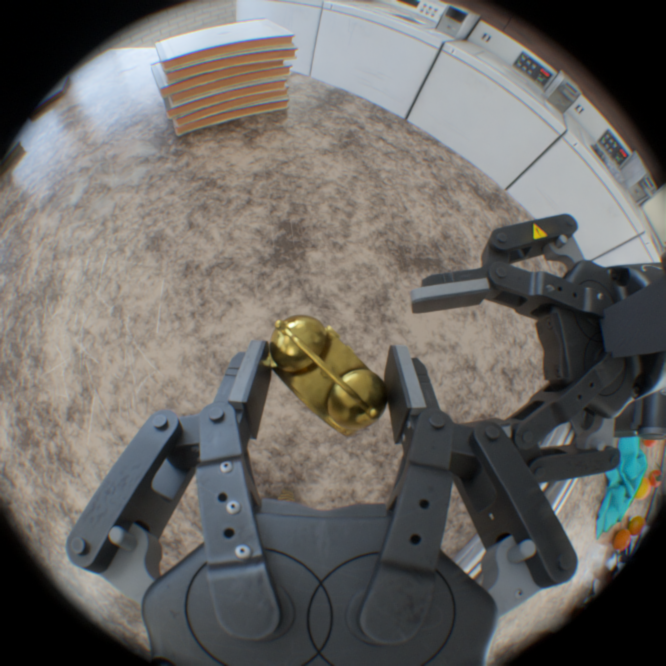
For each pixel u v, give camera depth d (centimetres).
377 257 32.1
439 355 30.7
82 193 27.0
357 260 31.5
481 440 7.2
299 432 26.3
